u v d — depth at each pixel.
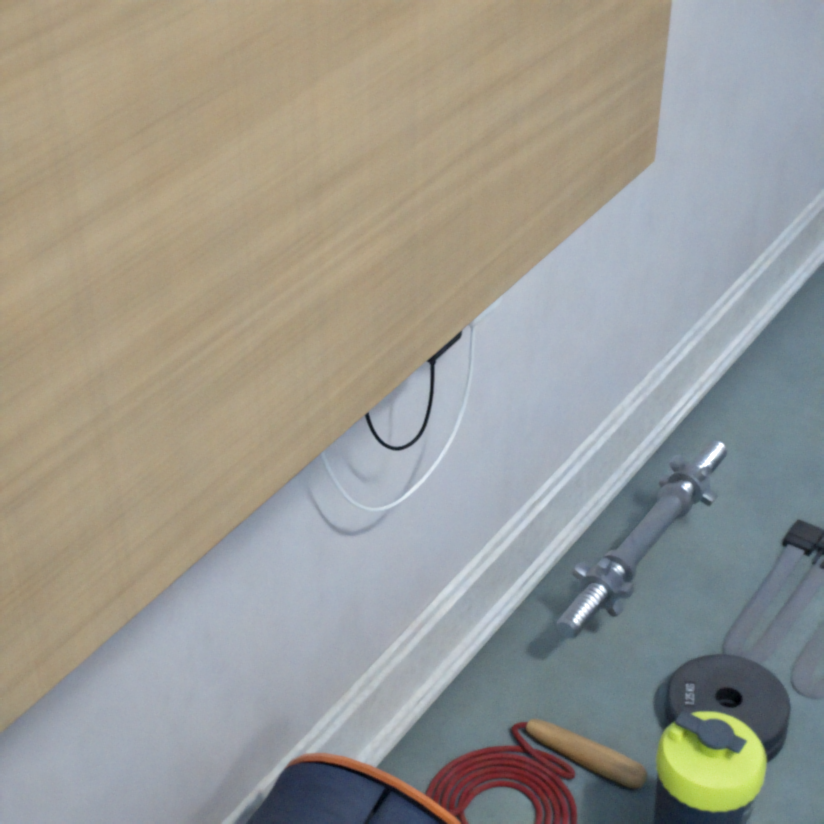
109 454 0.606
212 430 0.660
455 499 1.534
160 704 1.210
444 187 0.752
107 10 0.520
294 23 0.607
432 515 1.503
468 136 0.754
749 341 2.070
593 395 1.746
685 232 1.806
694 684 1.574
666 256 1.783
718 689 1.566
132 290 0.582
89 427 0.590
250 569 1.252
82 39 0.515
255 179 0.622
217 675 1.267
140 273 0.583
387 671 1.513
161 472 0.639
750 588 1.727
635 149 0.929
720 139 1.795
